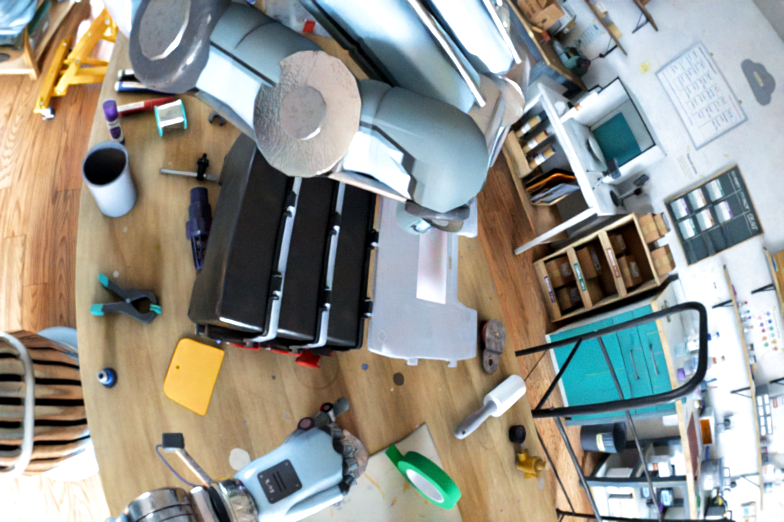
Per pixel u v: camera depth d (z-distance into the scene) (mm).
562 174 2155
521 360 2050
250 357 465
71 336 648
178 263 442
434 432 600
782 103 1115
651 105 1890
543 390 2081
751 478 1320
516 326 2128
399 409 578
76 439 495
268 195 321
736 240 1512
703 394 1656
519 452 680
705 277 1721
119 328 357
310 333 339
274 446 437
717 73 1436
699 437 1536
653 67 1811
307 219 357
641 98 1941
